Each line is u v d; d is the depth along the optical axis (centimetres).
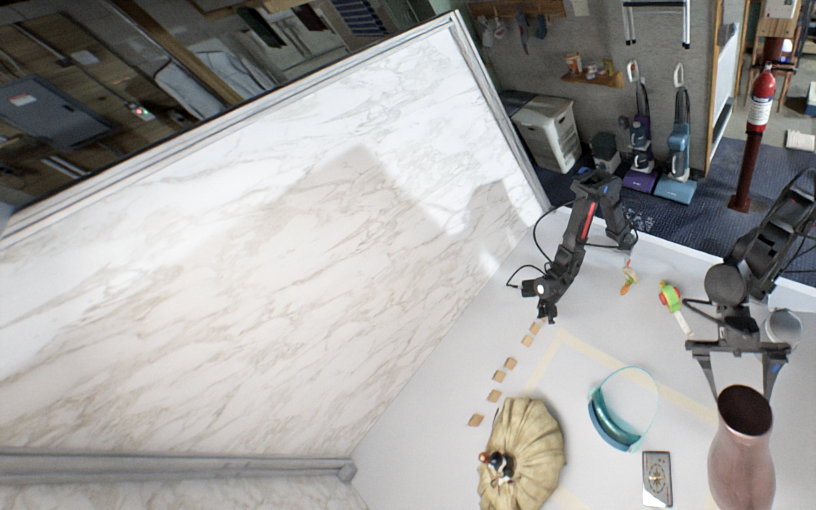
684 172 234.8
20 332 32.7
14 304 32.1
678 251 108.1
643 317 92.5
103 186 35.3
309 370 63.1
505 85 296.0
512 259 115.4
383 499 67.4
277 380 58.1
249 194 49.5
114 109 237.5
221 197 46.5
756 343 39.0
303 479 62.3
